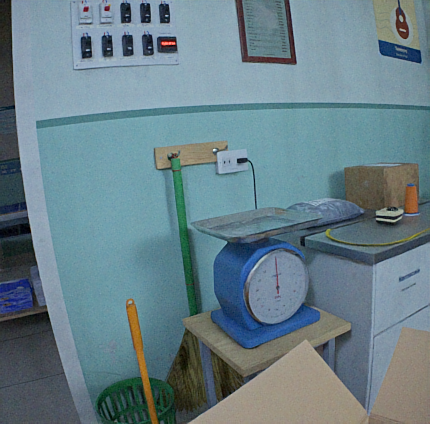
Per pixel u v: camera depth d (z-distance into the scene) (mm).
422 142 1966
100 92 1146
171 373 1317
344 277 1059
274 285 957
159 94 1240
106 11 1080
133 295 1284
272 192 1506
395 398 734
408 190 1279
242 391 673
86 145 1149
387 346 1047
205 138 1341
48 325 2426
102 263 1220
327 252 1106
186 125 1301
